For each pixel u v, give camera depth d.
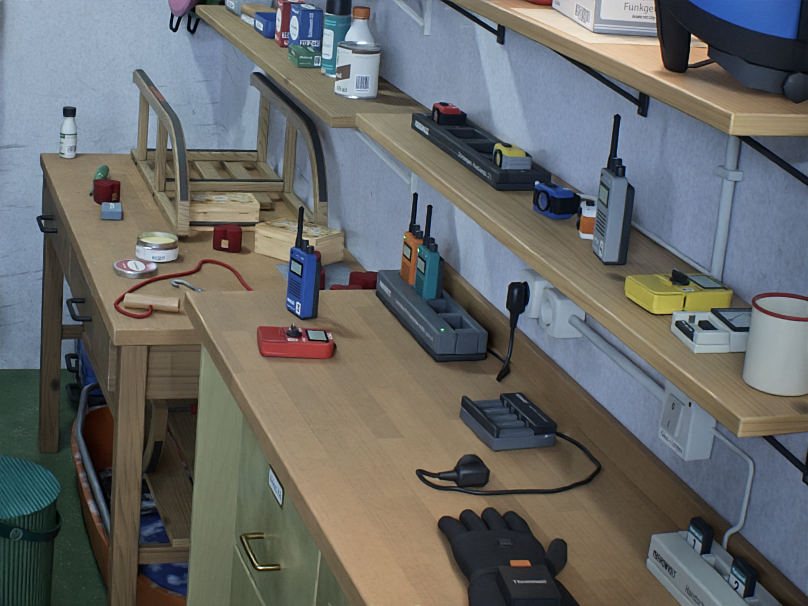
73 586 3.636
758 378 1.609
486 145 2.543
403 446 2.255
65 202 3.755
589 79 2.369
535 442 2.256
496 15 2.035
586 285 1.940
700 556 1.844
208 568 2.990
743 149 1.927
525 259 2.092
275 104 3.949
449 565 1.909
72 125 4.138
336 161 3.661
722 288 1.866
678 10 1.591
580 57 1.789
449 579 1.874
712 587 1.767
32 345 4.923
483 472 2.111
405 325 2.722
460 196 2.329
